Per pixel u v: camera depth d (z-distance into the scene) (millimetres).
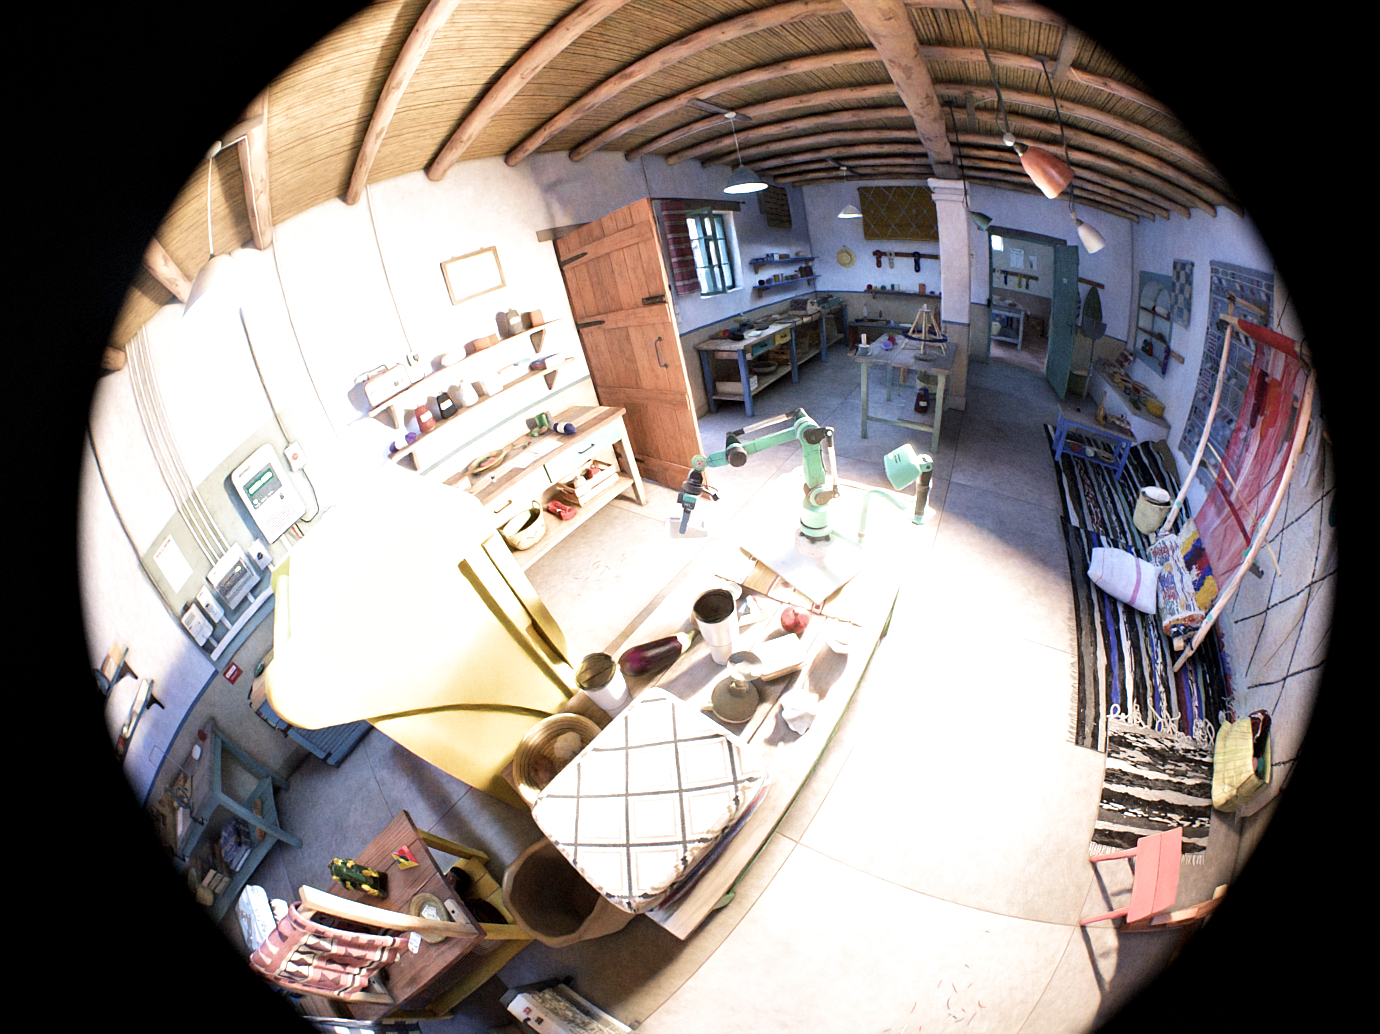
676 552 2494
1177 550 1246
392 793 1321
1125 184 884
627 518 2892
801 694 840
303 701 438
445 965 426
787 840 1122
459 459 2231
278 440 1170
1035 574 1758
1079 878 564
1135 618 1280
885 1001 511
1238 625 698
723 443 3574
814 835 1117
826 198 4367
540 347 2387
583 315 2514
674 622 1128
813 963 714
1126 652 1178
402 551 634
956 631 1649
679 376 2300
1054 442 2617
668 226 2824
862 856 1007
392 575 620
